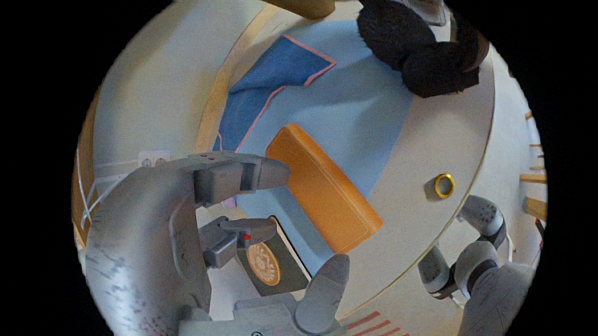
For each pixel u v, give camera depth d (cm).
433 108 10.4
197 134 36.4
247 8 14.4
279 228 23.4
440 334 58.9
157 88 16.7
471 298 10.1
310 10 11.5
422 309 77.0
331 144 17.7
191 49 16.2
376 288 16.4
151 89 15.1
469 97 6.8
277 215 24.3
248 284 33.3
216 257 8.5
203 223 41.5
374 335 101.6
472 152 8.5
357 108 15.2
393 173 14.5
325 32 14.6
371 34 7.2
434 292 24.7
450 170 10.6
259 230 12.4
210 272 30.0
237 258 36.4
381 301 99.2
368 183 15.8
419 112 11.5
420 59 5.5
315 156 15.5
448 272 24.4
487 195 47.9
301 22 16.8
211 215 44.1
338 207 14.3
